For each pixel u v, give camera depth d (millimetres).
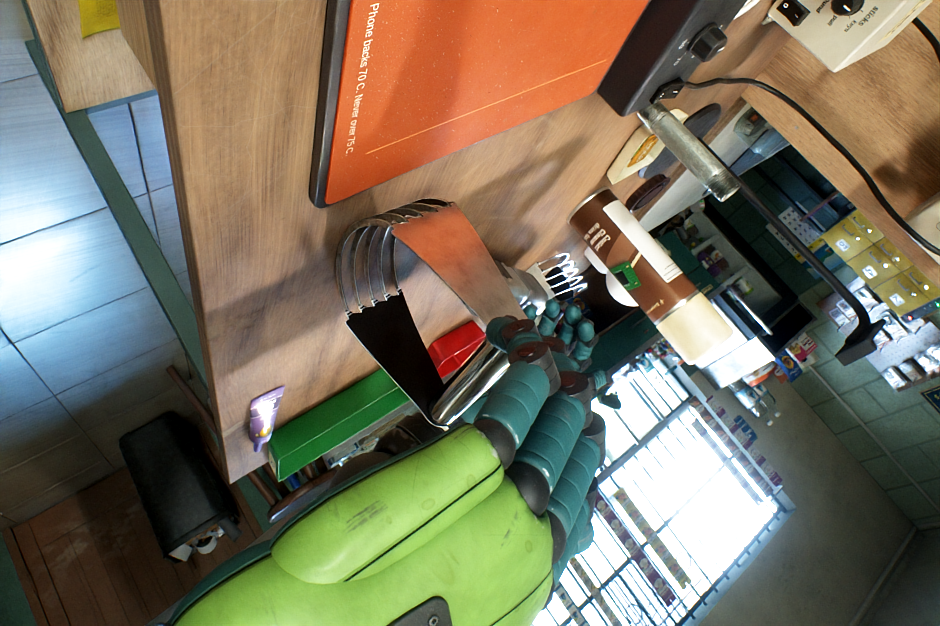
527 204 544
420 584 150
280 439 642
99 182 848
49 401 1871
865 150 619
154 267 803
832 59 477
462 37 263
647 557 3150
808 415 3759
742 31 517
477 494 160
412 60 255
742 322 3332
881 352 3282
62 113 892
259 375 482
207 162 245
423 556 153
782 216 3460
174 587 2531
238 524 2630
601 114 473
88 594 2443
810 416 3758
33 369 1684
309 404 648
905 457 3417
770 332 3257
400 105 277
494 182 452
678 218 3303
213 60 205
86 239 1392
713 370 3628
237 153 252
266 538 430
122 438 2427
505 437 168
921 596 3046
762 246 3639
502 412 174
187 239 294
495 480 162
